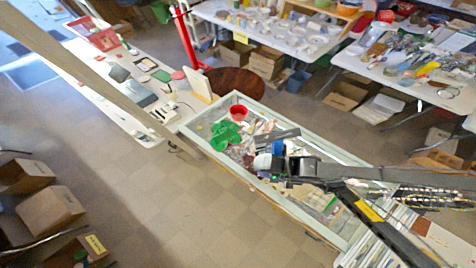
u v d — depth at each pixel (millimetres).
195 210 1545
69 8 2508
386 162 1762
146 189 1640
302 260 1359
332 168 350
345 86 2061
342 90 2140
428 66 1283
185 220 1505
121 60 1517
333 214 1069
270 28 1757
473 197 465
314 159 370
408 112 2079
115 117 1207
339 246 644
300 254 1378
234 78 1786
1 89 2308
